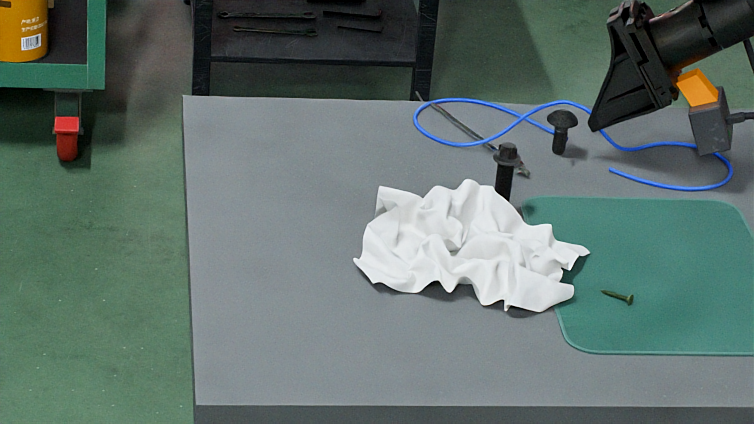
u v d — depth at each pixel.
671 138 2.004
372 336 1.633
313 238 1.768
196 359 1.582
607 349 1.640
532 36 3.733
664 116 2.048
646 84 1.878
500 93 3.500
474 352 1.624
